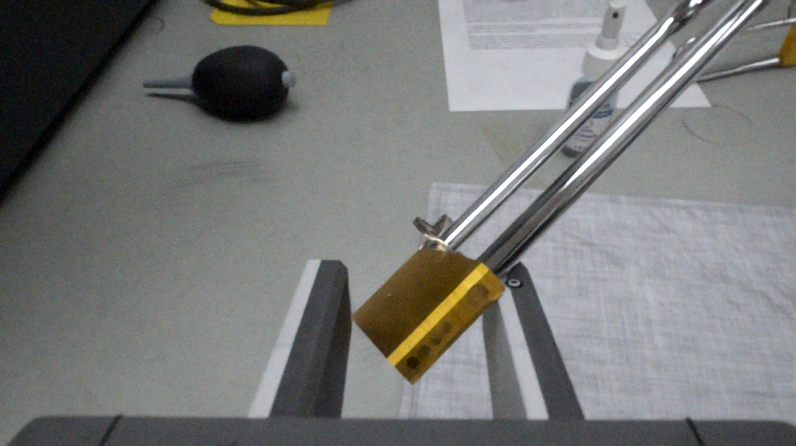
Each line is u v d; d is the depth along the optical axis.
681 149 0.421
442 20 0.558
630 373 0.299
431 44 0.529
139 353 0.314
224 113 0.463
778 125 0.438
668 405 0.286
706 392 0.291
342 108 0.464
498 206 0.152
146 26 0.564
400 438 0.065
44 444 0.065
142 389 0.300
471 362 0.305
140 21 0.571
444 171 0.410
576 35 0.534
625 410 0.285
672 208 0.379
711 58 0.123
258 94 0.429
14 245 0.370
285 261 0.357
